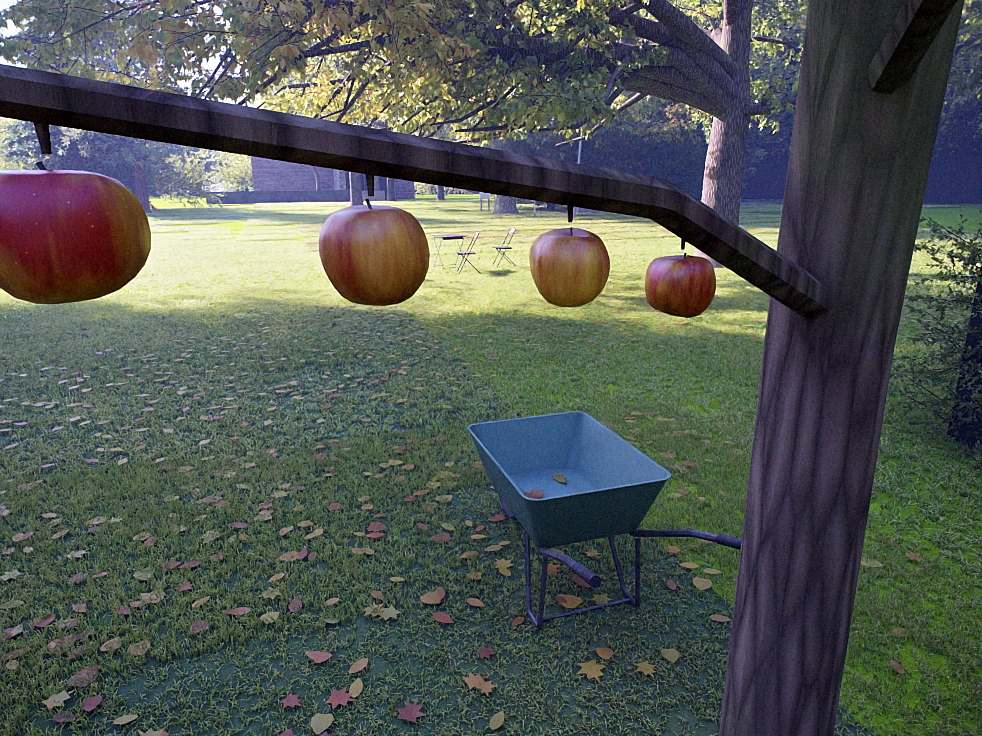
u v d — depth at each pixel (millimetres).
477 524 3334
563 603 2680
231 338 7462
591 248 527
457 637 2506
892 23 705
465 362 6364
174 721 2123
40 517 3463
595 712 2142
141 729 2093
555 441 3130
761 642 1097
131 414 5045
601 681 2276
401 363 6400
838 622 1051
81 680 2268
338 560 3028
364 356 6644
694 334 7382
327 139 377
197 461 4132
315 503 3563
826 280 904
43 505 3579
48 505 3533
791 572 1036
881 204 851
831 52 817
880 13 768
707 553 3042
